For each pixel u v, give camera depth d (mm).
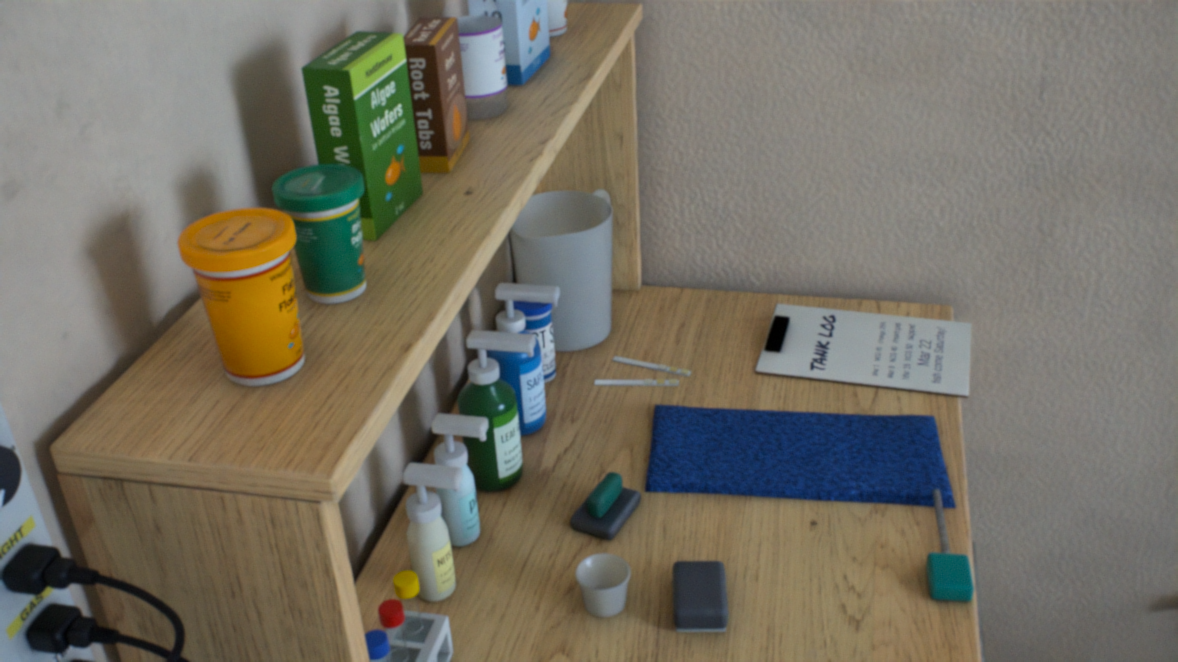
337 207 688
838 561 1010
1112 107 1242
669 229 1430
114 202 670
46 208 614
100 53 648
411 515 948
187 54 732
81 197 641
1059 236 1326
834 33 1267
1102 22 1201
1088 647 1614
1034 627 1617
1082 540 1527
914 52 1258
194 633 660
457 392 1296
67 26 620
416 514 944
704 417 1195
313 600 624
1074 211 1308
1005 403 1450
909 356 1276
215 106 768
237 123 796
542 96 1033
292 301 640
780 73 1302
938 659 910
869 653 919
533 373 1157
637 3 1298
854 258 1396
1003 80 1253
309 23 889
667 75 1332
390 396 641
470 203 845
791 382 1251
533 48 1079
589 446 1170
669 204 1413
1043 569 1564
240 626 648
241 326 625
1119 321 1362
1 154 579
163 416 628
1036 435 1463
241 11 791
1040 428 1457
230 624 649
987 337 1410
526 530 1065
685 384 1257
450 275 751
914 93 1281
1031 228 1329
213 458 593
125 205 680
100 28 647
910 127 1301
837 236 1386
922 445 1132
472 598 993
